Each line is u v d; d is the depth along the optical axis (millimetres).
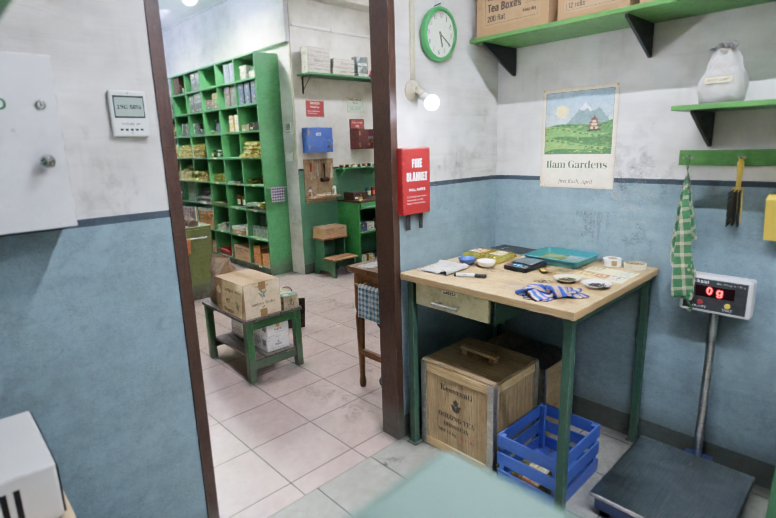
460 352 2333
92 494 1456
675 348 2150
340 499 1999
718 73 1694
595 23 1964
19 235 1249
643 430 2313
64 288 1334
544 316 2590
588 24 1978
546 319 2585
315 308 4377
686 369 2132
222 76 5742
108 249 1395
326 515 1914
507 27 2155
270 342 3120
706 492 1835
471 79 2400
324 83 5375
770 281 1865
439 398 2254
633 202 2172
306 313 4252
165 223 1494
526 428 2268
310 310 4328
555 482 1819
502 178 2631
